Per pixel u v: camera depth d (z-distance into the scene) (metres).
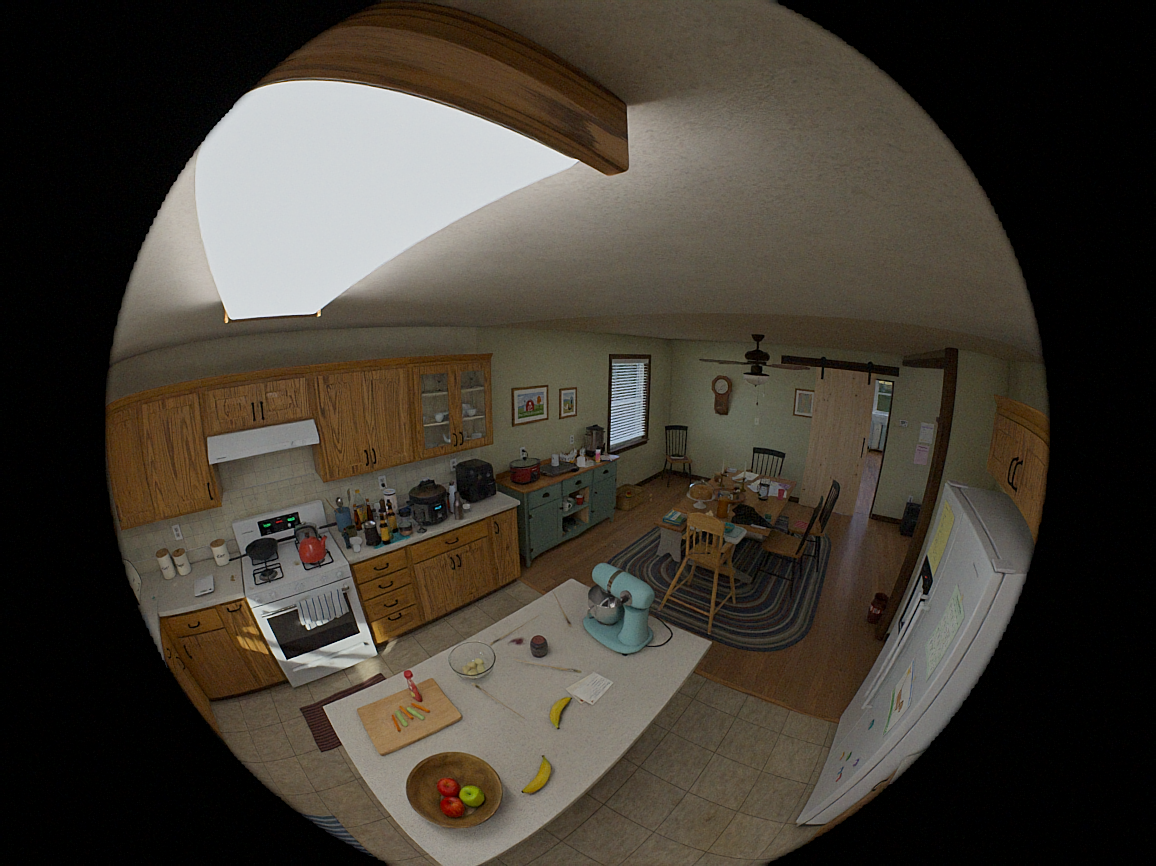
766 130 0.249
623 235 0.652
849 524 4.303
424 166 0.239
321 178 0.217
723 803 1.198
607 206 0.504
